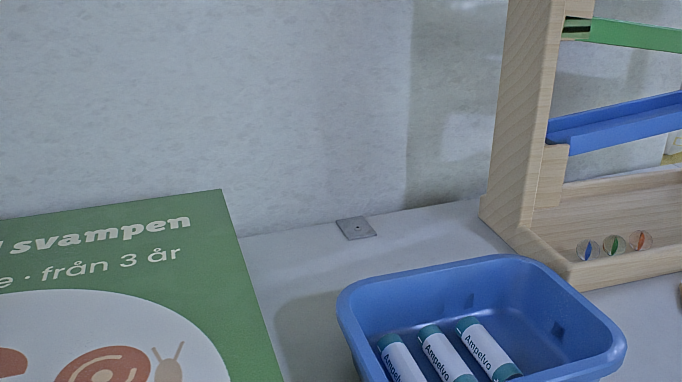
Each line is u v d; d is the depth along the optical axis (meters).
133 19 0.336
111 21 0.332
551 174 0.374
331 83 0.399
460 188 0.482
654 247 0.376
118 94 0.352
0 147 0.340
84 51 0.334
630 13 0.465
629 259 0.340
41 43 0.323
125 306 0.255
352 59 0.397
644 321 0.312
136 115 0.361
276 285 0.352
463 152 0.466
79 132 0.353
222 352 0.225
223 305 0.255
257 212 0.424
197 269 0.285
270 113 0.393
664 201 0.445
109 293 0.264
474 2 0.410
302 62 0.385
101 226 0.330
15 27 0.315
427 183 0.467
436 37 0.412
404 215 0.444
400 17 0.395
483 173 0.484
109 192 0.377
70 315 0.248
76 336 0.234
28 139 0.344
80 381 0.209
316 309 0.329
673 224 0.407
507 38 0.363
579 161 0.518
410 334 0.300
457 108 0.445
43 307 0.253
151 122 0.367
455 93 0.439
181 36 0.350
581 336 0.266
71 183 0.365
